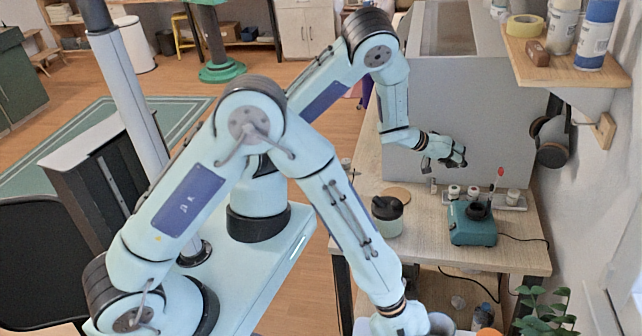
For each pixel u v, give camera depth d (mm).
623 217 789
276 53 4726
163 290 726
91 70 5188
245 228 1030
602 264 870
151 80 4723
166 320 756
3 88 3874
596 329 786
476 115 1245
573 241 1051
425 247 1199
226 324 860
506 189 1366
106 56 711
